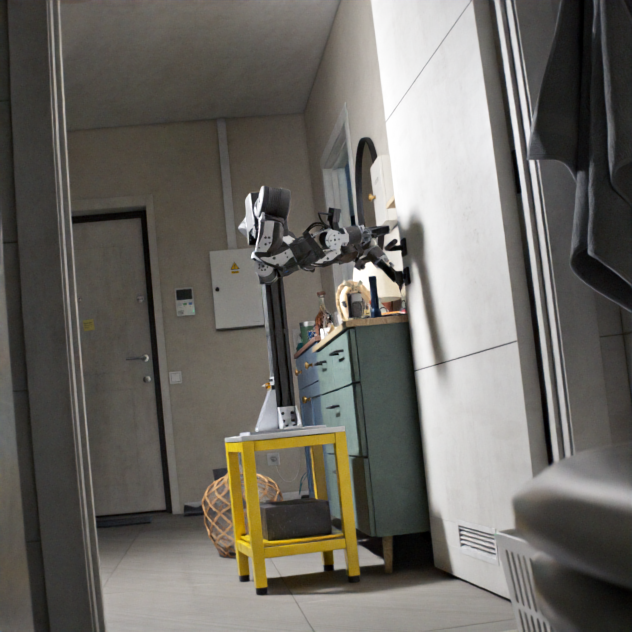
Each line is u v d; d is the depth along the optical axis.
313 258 3.227
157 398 7.235
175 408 7.100
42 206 2.152
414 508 3.311
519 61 2.309
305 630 2.490
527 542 0.267
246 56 6.196
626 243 1.912
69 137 7.256
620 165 1.880
